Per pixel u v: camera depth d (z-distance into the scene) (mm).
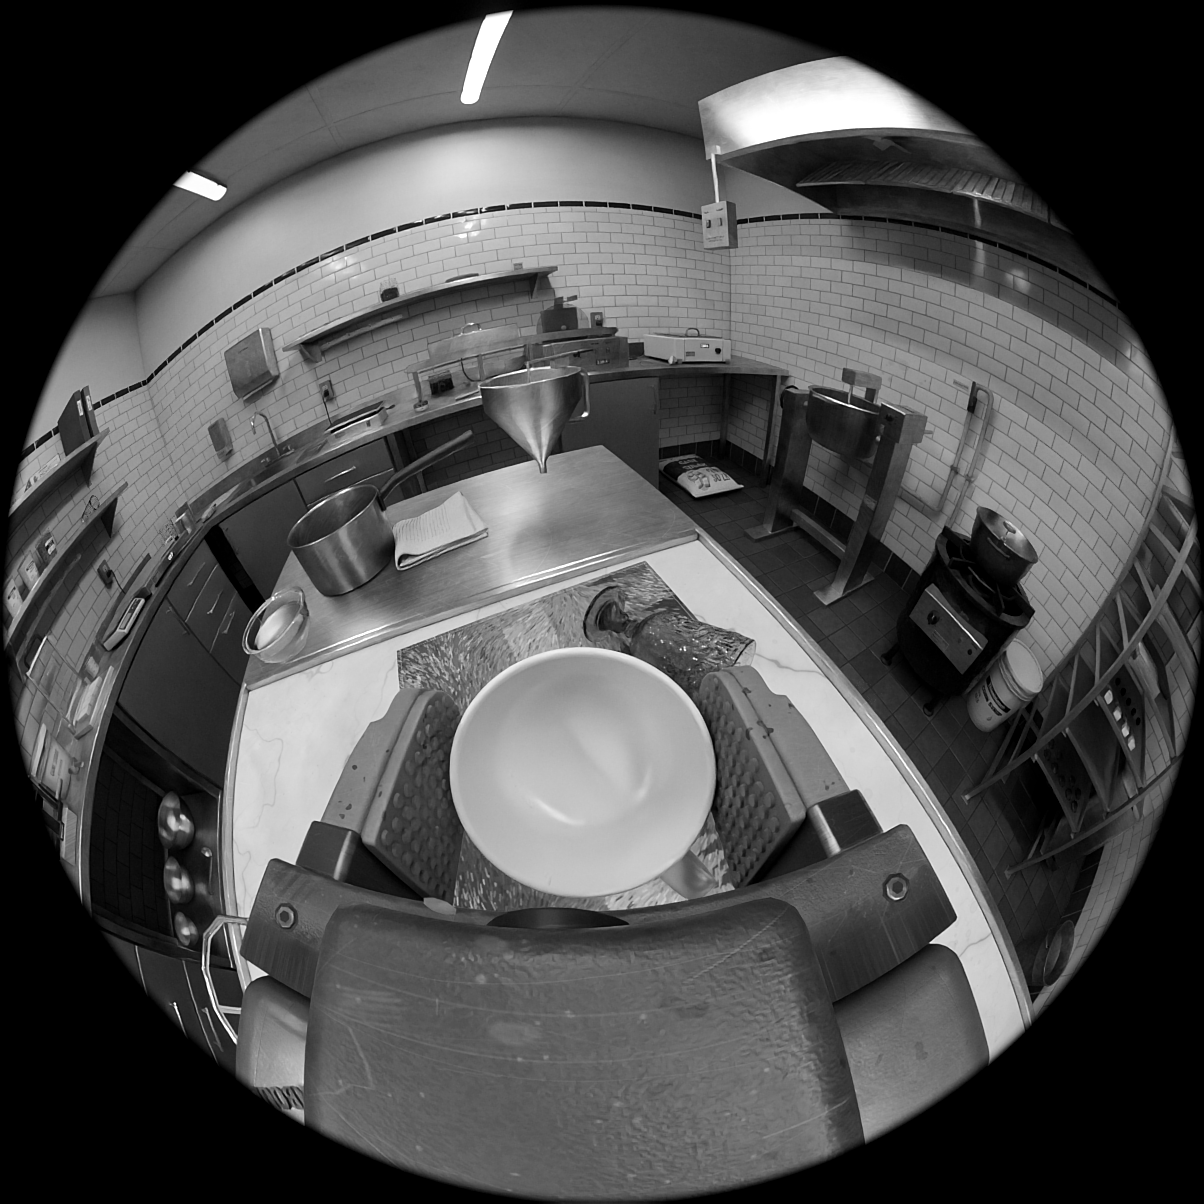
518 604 458
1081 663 485
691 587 460
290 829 238
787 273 1383
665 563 496
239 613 1251
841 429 1196
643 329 1953
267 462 1418
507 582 471
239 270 576
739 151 475
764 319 1775
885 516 1323
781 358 1836
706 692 89
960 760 913
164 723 551
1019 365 487
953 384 880
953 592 865
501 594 460
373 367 1503
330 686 376
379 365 1514
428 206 936
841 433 1206
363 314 1127
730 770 73
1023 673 755
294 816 250
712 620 419
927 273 639
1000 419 722
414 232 1032
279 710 346
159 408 728
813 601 1629
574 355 1482
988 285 386
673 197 1264
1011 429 686
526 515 588
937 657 976
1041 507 660
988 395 709
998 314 439
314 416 1501
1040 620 767
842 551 1658
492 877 233
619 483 646
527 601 461
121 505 573
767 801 53
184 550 855
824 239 999
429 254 1175
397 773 56
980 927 97
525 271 1305
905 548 1543
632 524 547
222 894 444
